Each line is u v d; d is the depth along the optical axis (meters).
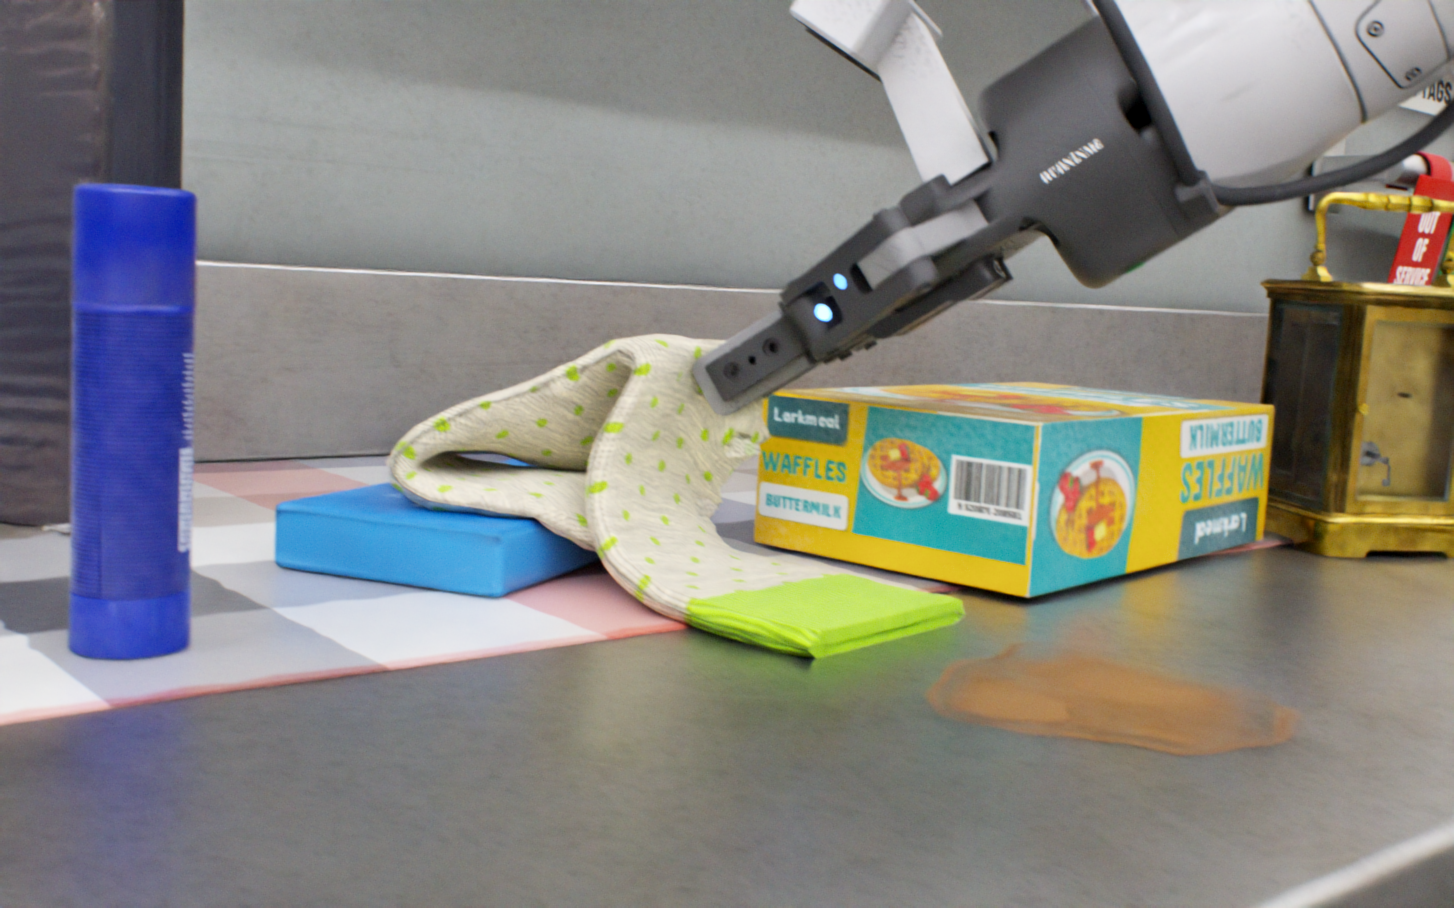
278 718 0.331
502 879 0.250
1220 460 0.602
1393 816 0.306
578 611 0.448
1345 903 0.271
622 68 0.893
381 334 0.785
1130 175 0.436
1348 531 0.626
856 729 0.346
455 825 0.273
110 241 0.357
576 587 0.482
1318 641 0.465
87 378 0.361
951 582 0.524
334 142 0.781
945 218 0.444
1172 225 0.449
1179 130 0.426
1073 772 0.323
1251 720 0.372
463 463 0.535
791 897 0.249
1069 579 0.516
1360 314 0.621
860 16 0.445
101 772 0.291
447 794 0.289
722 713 0.353
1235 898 0.259
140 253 0.358
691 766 0.314
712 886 0.252
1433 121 0.455
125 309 0.359
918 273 0.429
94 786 0.283
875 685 0.386
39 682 0.346
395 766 0.304
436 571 0.463
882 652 0.421
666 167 0.922
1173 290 1.287
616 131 0.895
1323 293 0.634
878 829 0.283
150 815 0.270
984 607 0.490
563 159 0.873
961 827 0.286
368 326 0.780
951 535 0.514
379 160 0.799
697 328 0.922
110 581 0.365
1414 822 0.303
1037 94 0.446
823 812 0.290
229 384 0.735
